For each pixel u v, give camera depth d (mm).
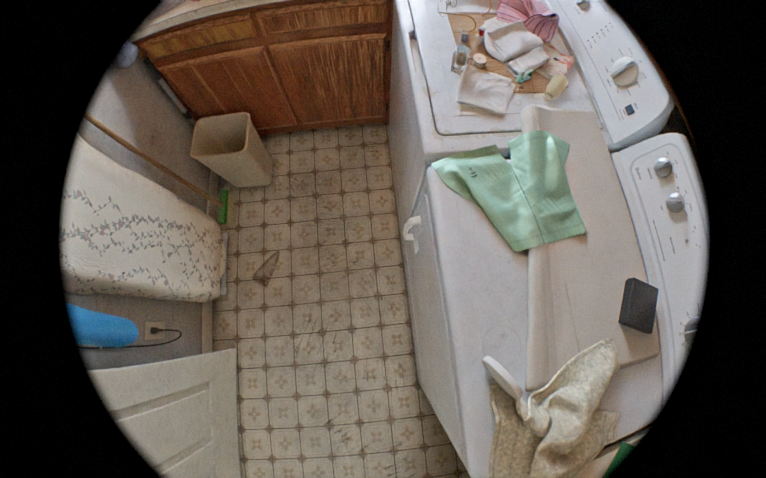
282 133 1739
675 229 548
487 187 651
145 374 783
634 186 634
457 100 704
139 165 1023
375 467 1273
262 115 1438
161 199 1030
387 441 1306
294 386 1368
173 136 1250
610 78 680
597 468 492
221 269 1406
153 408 797
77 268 640
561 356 548
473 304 585
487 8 816
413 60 753
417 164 814
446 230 626
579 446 493
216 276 1352
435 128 720
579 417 478
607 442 504
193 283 1171
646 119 606
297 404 1346
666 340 548
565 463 478
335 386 1371
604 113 707
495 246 617
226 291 1486
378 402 1354
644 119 611
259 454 1278
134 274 859
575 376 530
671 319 544
